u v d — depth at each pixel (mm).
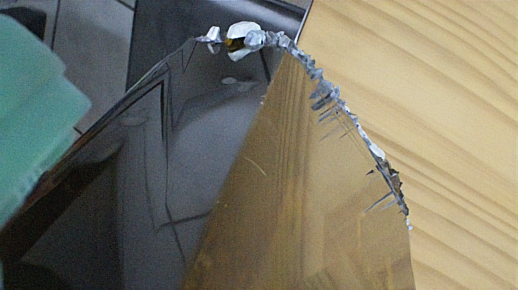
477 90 262
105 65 1473
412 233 302
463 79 264
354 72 291
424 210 294
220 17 685
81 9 1457
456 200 284
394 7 270
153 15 737
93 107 1545
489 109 262
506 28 247
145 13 744
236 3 672
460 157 276
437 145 280
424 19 265
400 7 269
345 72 294
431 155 283
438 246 296
